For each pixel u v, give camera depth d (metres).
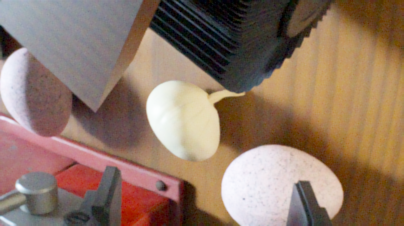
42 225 0.366
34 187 0.371
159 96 0.352
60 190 0.411
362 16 0.309
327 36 0.325
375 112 0.324
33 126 0.428
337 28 0.320
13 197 0.363
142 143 0.436
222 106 0.383
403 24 0.297
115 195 0.223
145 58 0.406
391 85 0.313
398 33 0.300
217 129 0.362
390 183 0.333
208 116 0.354
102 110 0.448
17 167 0.456
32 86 0.411
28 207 0.372
